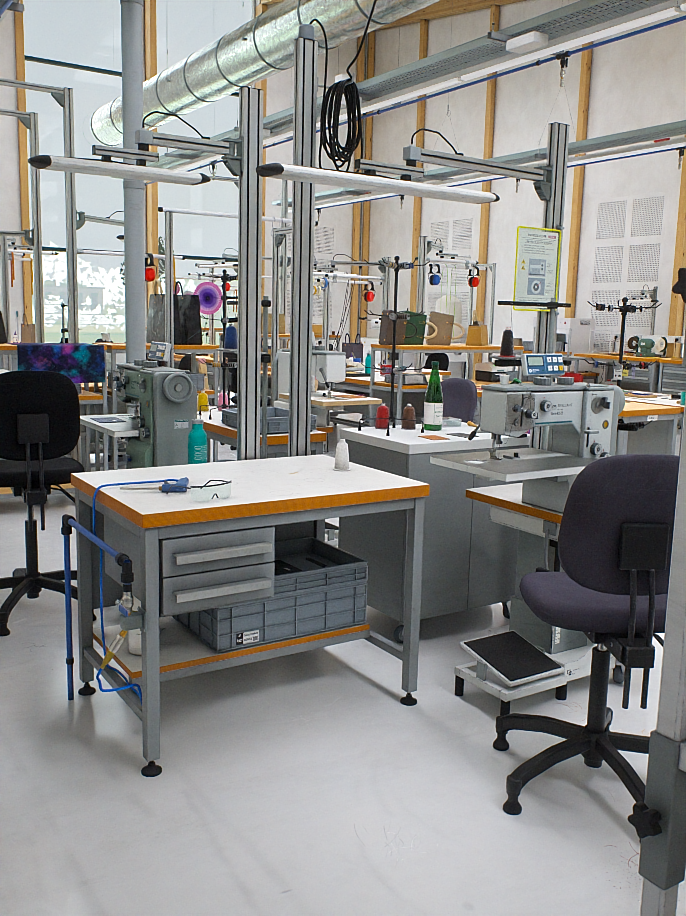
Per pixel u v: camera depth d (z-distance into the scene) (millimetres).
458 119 14595
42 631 3644
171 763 2608
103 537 3027
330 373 4650
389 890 2057
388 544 3591
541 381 2919
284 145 15813
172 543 2465
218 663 2880
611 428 3085
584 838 2284
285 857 2172
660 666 3440
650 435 6231
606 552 2227
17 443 3558
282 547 3408
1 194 13375
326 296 9837
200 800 2415
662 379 10637
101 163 2858
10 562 4615
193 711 2951
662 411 5939
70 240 6154
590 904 2026
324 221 16490
